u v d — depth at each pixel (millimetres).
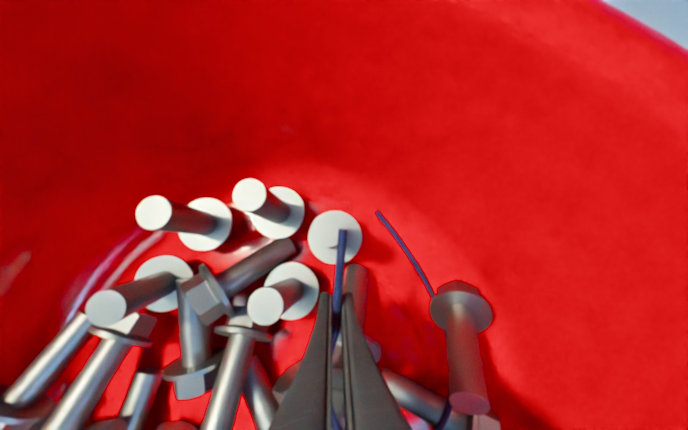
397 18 74
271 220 158
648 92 57
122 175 157
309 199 194
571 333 116
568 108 69
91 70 103
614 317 95
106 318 117
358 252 187
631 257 81
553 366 131
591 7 58
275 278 169
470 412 116
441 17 69
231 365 146
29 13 83
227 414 136
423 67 84
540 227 104
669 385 86
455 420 144
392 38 80
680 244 69
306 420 62
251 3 83
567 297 111
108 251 186
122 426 146
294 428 60
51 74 100
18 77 97
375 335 175
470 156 105
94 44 95
